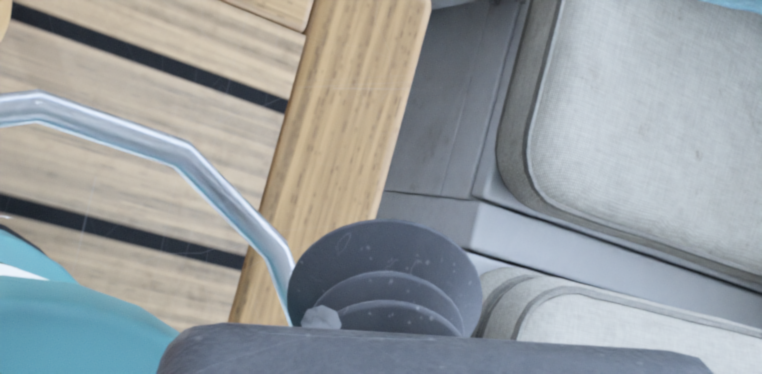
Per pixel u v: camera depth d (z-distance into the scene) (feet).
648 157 2.566
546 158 2.411
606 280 2.780
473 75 2.714
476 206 2.543
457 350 0.170
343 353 0.166
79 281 0.908
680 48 2.591
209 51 0.955
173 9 0.933
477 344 0.172
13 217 0.873
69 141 0.893
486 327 2.251
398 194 2.890
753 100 2.769
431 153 2.793
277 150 1.007
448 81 2.816
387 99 1.064
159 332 0.459
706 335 2.486
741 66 2.725
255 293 1.000
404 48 1.070
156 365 0.450
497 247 2.566
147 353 0.448
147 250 0.939
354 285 0.362
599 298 2.285
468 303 0.391
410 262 0.374
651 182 2.583
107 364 0.434
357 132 1.047
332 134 1.032
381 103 1.060
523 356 0.170
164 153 0.425
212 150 0.965
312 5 1.021
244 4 0.970
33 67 0.871
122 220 0.924
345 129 1.040
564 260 2.692
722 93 2.692
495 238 2.560
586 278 2.740
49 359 0.420
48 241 0.890
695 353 2.450
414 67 1.083
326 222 1.037
